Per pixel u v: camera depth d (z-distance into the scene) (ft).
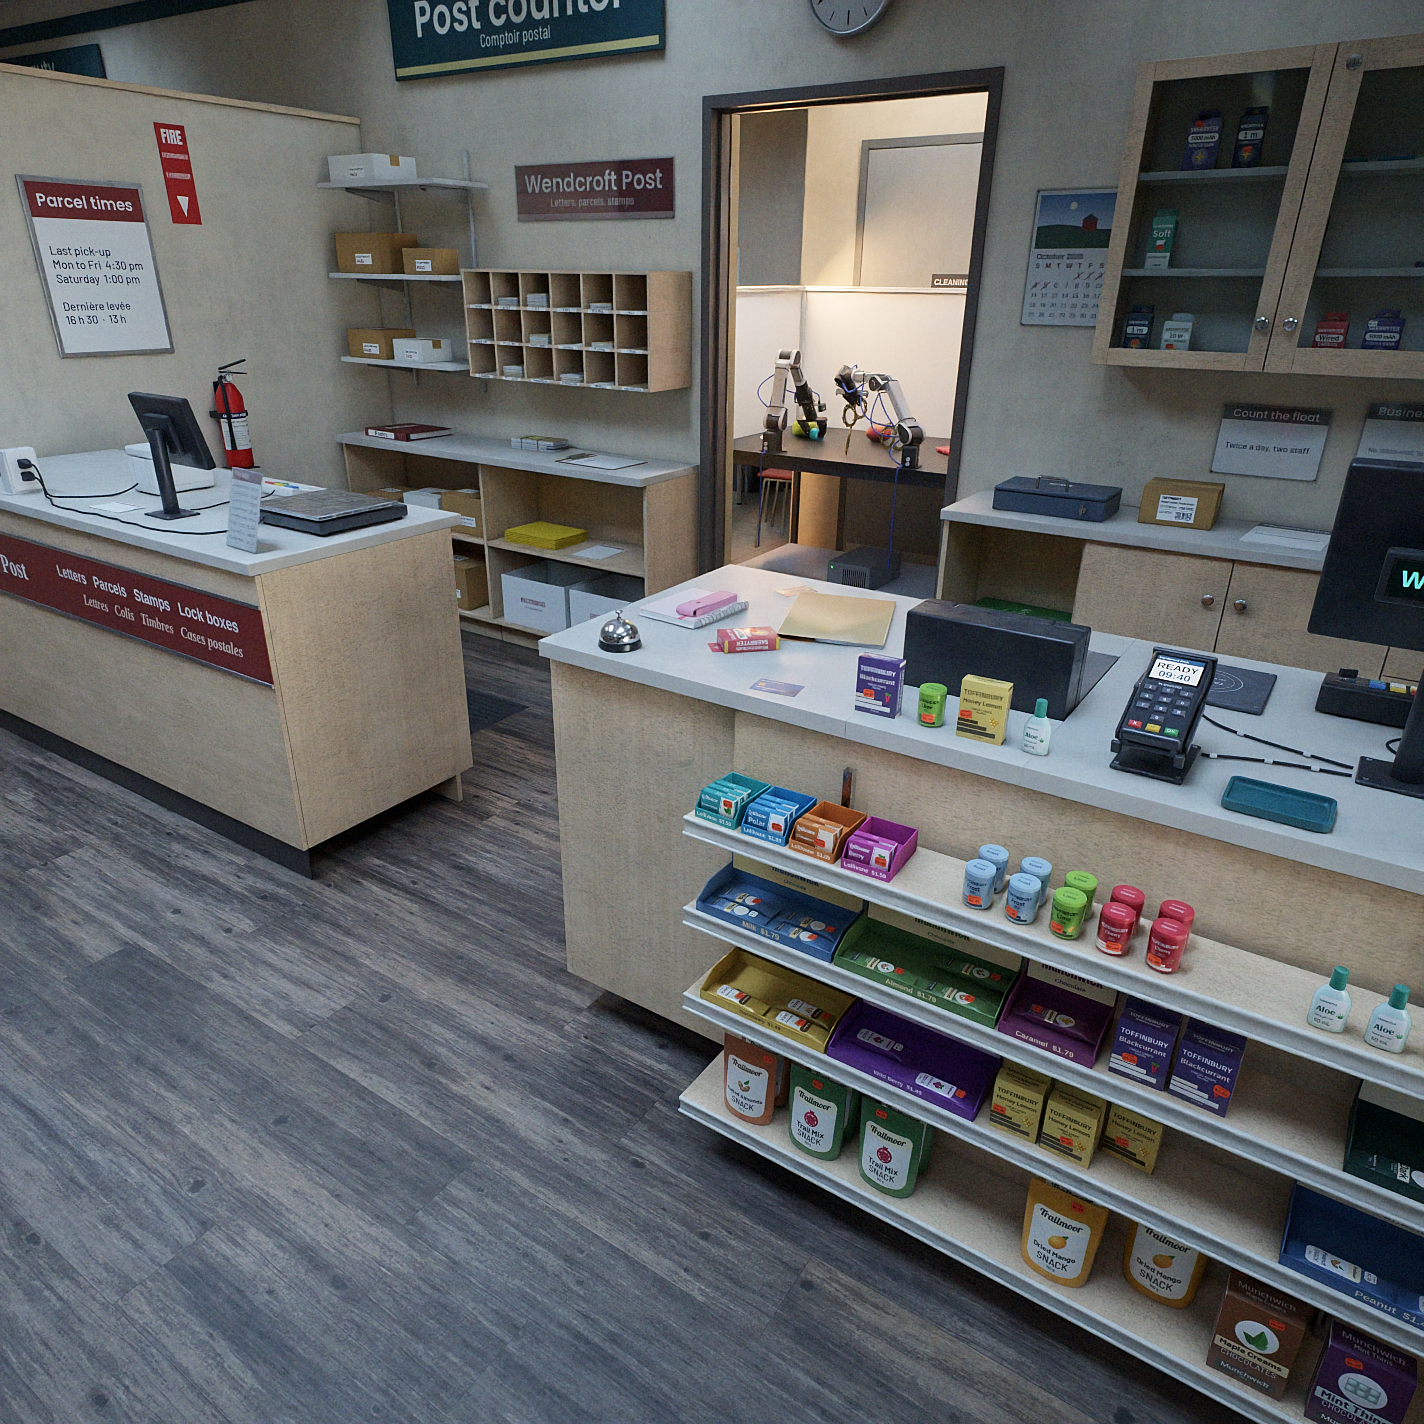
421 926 8.769
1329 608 4.912
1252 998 4.309
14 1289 5.686
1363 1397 4.532
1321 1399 4.652
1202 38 9.132
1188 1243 4.746
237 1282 5.718
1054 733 5.290
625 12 11.982
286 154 14.186
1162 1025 4.576
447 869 9.598
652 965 7.131
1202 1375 4.897
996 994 5.227
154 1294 5.654
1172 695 4.809
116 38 17.361
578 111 12.872
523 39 12.862
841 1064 5.637
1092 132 9.828
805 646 6.481
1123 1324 5.118
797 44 11.099
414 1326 5.485
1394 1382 4.426
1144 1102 4.650
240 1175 6.379
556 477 15.039
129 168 12.610
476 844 10.017
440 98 14.004
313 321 15.088
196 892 9.224
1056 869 5.071
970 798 5.210
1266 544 9.255
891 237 15.999
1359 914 4.346
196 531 9.101
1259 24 8.885
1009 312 10.777
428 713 10.133
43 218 11.947
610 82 12.493
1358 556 4.717
